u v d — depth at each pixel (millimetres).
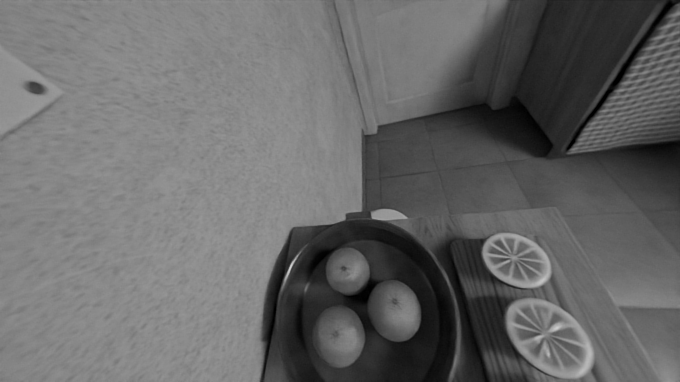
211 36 368
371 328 342
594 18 902
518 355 268
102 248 202
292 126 616
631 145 1171
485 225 383
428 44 1428
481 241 354
